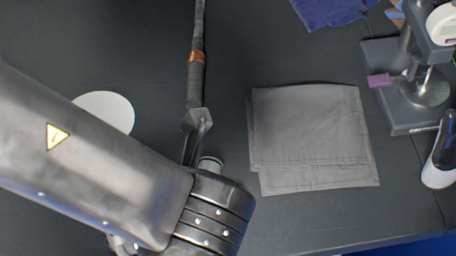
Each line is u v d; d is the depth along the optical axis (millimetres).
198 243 391
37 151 304
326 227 799
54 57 964
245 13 1041
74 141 318
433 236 816
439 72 932
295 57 983
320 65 974
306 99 918
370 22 1039
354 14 1028
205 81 945
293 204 818
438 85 908
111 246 562
